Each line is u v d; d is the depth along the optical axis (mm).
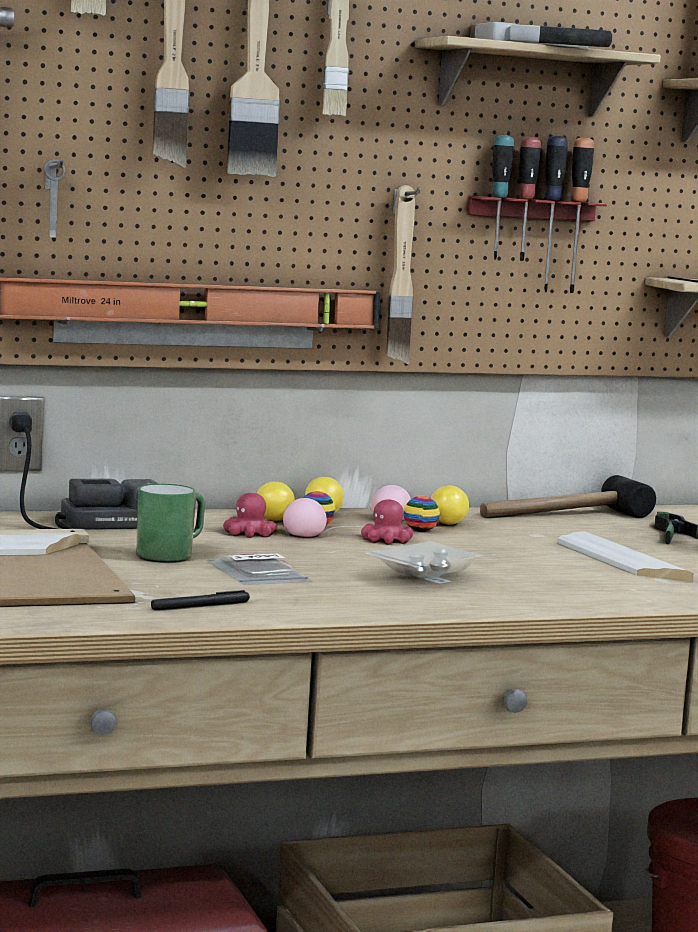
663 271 3051
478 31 2819
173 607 2232
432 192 2881
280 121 2774
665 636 2378
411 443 2974
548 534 2833
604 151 2973
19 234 2667
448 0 2832
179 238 2752
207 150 2742
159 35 2686
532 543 2758
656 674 2408
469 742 2328
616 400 3091
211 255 2774
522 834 3183
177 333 2776
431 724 2304
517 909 2911
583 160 2913
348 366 2885
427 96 2849
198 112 2727
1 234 2658
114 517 2668
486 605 2351
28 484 2764
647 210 3020
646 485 3011
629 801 3249
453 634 2269
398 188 2860
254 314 2778
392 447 2963
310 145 2797
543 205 2939
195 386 2828
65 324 2655
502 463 3038
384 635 2236
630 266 3028
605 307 3025
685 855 2800
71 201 2685
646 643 2393
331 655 2238
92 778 2180
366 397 2931
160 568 2442
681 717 2434
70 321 2715
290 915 2833
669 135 3009
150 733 2173
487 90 2882
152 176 2720
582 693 2373
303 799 3023
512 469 3046
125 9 2662
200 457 2852
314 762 2279
